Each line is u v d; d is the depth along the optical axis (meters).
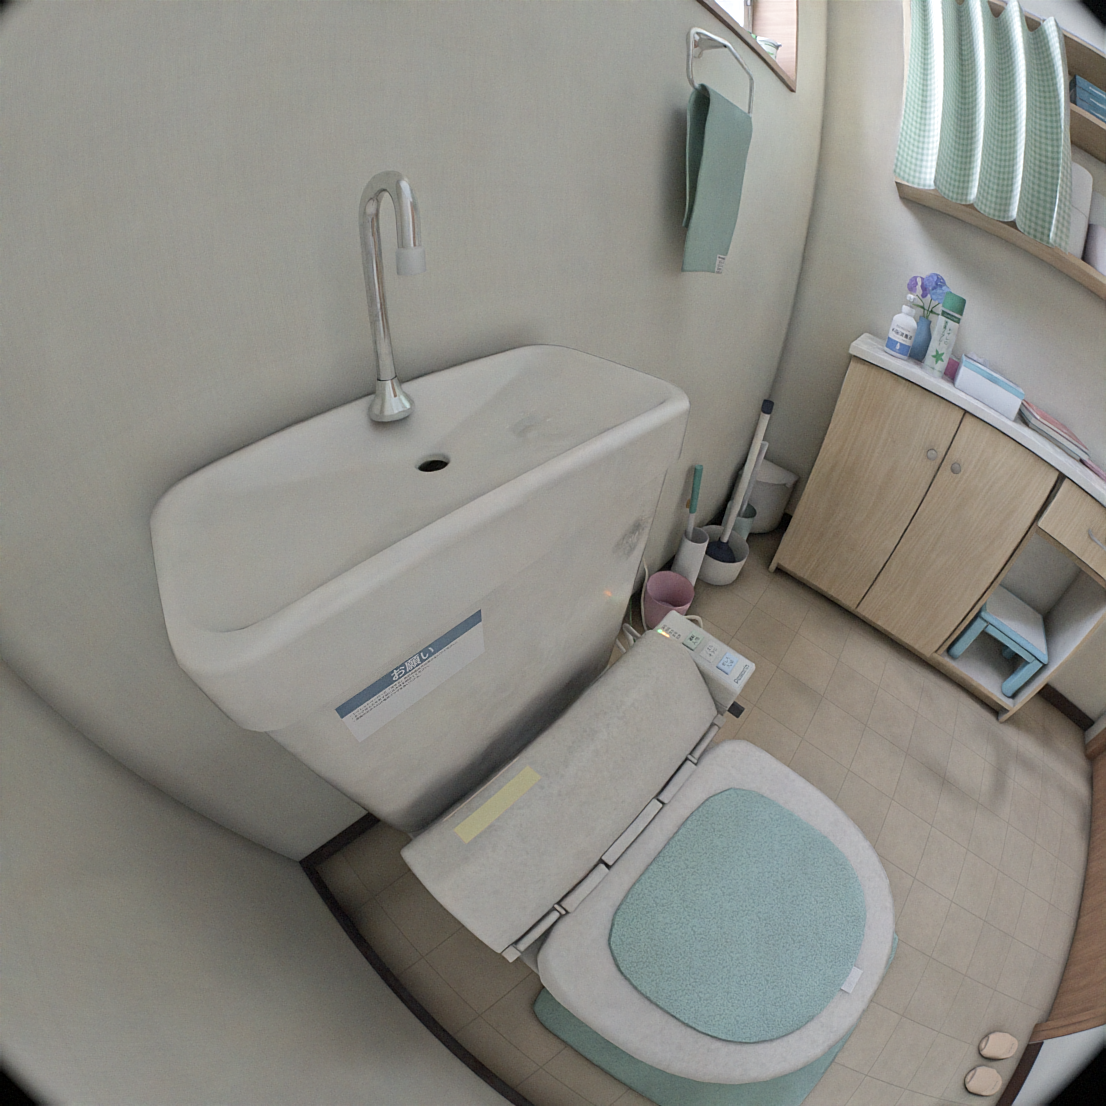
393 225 0.319
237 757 0.459
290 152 0.221
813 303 1.144
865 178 0.801
